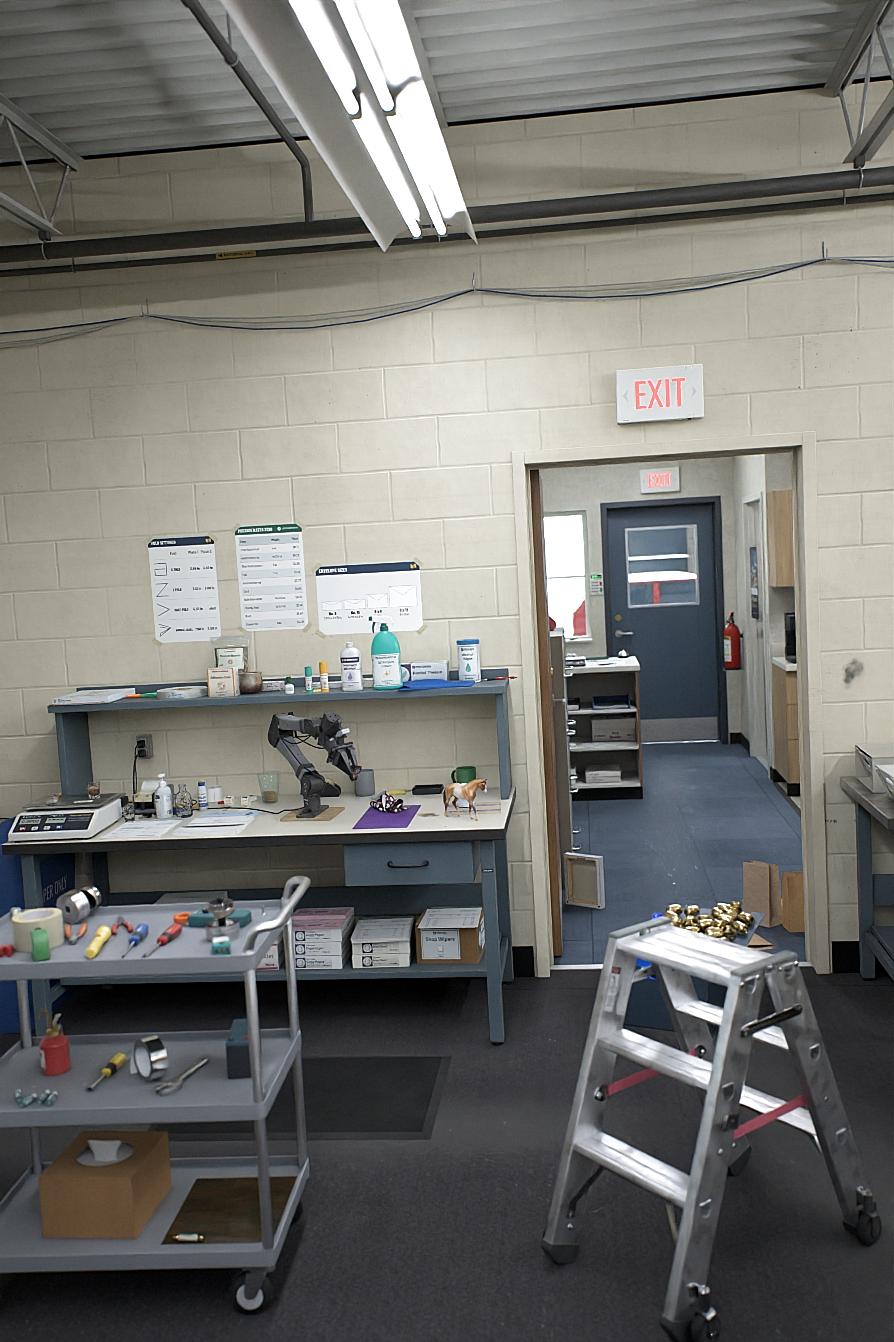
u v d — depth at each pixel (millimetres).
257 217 4855
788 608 8691
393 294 4828
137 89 4300
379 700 5003
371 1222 3254
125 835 4431
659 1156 3518
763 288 4676
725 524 10432
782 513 8326
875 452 4694
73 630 5113
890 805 4260
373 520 4929
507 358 4806
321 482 4936
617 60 4264
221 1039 3255
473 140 4736
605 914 5855
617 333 4751
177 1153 3702
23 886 4490
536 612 5053
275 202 4842
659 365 4746
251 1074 2806
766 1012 4539
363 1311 2877
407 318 4832
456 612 4931
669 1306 2686
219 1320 2878
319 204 4824
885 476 4699
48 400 5023
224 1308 2922
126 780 5156
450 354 4828
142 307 4875
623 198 4335
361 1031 4567
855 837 4852
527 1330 2774
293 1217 3244
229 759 5098
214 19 3799
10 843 4446
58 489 5057
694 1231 2702
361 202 3843
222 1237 2945
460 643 4802
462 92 4476
